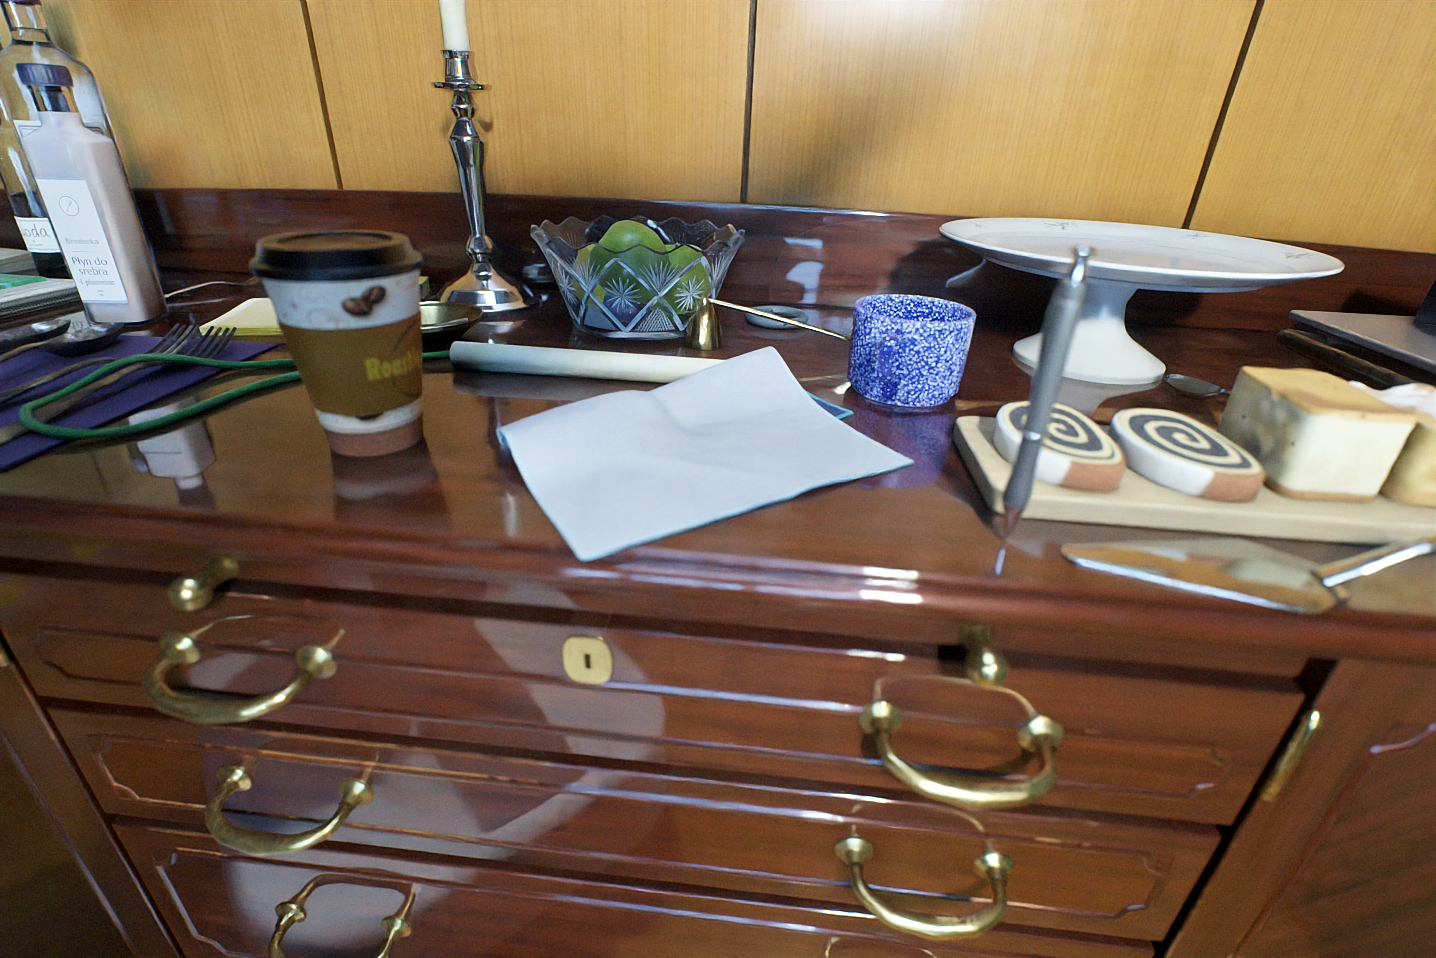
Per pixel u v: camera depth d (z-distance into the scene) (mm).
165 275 801
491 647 381
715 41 703
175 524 340
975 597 310
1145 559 325
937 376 485
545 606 365
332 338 356
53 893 550
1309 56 659
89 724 448
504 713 403
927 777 342
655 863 451
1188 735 359
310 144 789
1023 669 351
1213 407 520
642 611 359
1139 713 355
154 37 755
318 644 393
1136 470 379
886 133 725
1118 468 351
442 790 441
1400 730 343
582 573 322
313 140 787
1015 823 402
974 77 694
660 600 354
